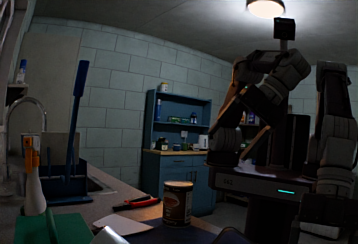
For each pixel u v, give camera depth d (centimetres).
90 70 226.7
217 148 90.4
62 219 29.0
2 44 82.5
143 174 293.4
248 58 71.4
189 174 298.7
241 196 400.3
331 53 258.0
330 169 35.7
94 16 197.9
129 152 279.9
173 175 282.5
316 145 73.1
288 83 52.6
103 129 251.6
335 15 161.8
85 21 206.1
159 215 67.9
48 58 151.9
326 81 45.1
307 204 36.2
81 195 72.9
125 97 264.4
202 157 309.9
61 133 66.5
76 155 72.6
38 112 156.2
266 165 103.4
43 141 62.6
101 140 251.9
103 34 226.4
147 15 210.0
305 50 270.3
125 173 279.8
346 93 40.6
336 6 146.0
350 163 34.8
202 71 340.1
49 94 160.4
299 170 97.0
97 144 249.1
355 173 272.9
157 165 269.8
